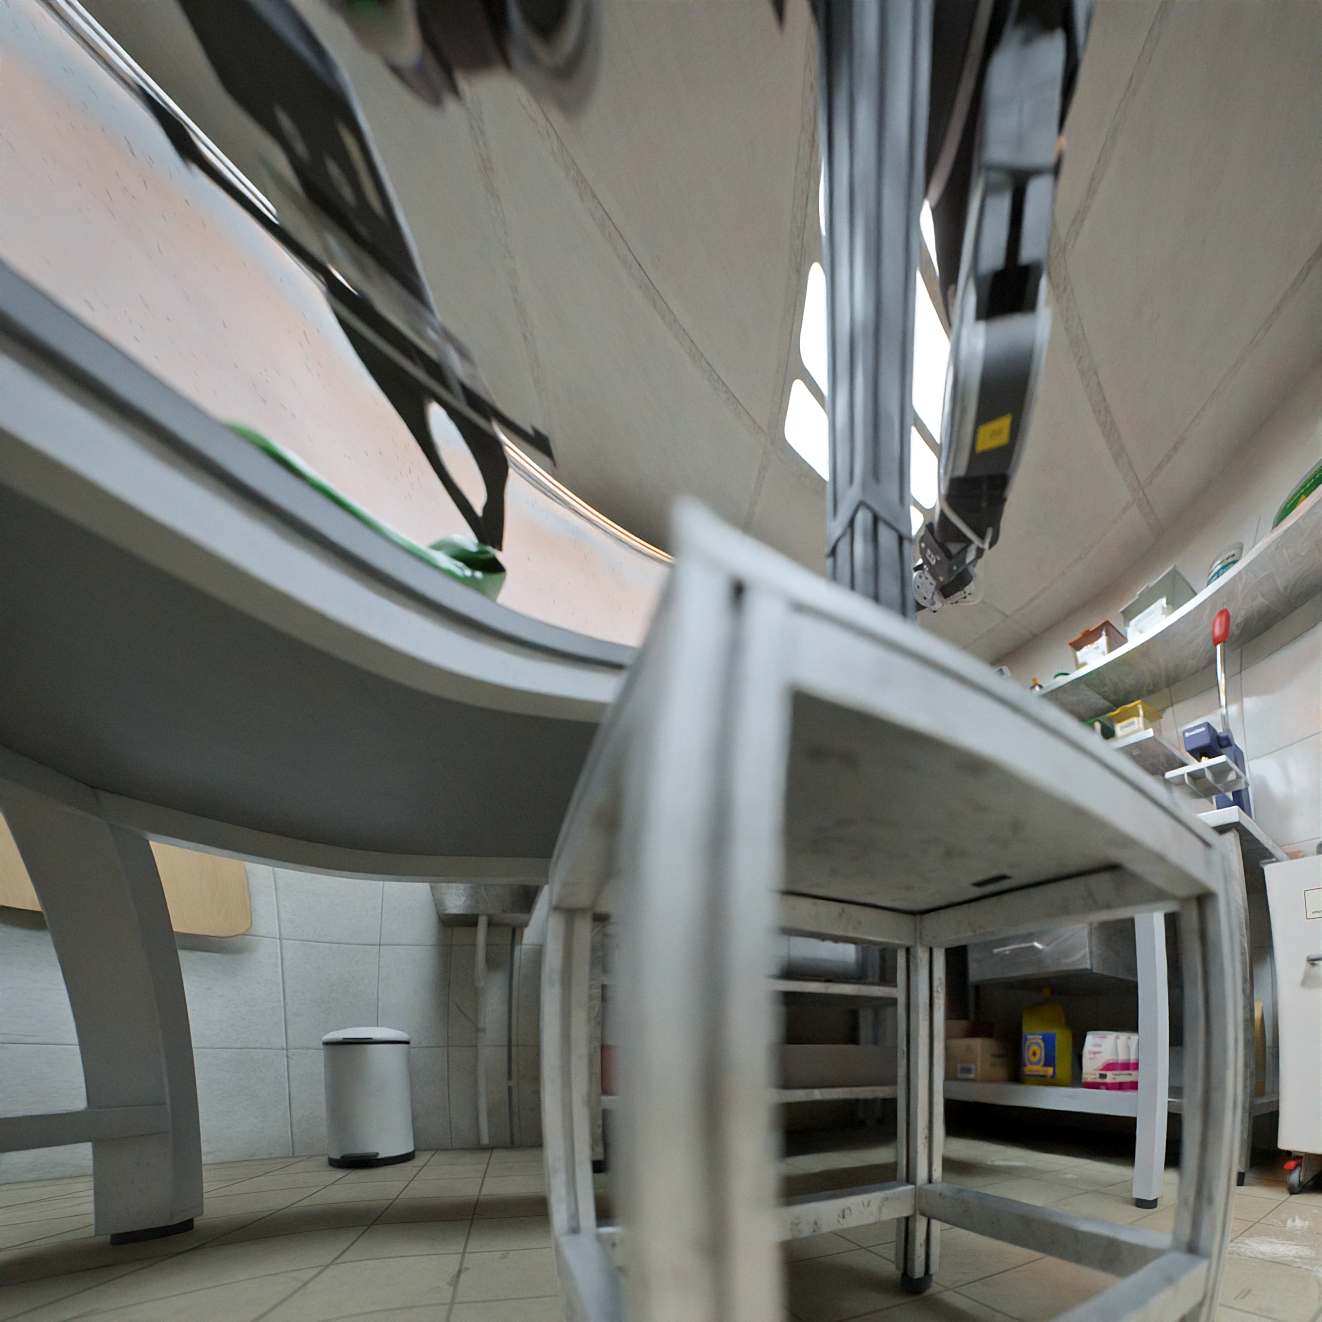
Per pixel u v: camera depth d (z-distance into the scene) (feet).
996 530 1.709
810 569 5.996
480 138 3.923
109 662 1.628
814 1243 2.940
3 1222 2.864
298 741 1.799
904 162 1.257
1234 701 4.899
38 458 1.063
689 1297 0.497
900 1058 2.294
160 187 2.725
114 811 2.331
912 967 2.216
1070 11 1.439
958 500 1.609
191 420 1.099
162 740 1.919
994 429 1.424
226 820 2.427
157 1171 2.388
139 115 2.729
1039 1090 4.128
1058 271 4.083
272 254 2.846
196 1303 1.754
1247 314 4.402
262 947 4.112
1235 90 3.841
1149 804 0.987
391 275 1.411
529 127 3.863
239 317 2.760
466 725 1.715
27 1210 3.046
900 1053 2.293
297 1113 4.272
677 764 0.466
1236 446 4.955
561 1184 1.489
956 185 1.552
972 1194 2.070
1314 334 4.571
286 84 1.239
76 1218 2.822
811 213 3.878
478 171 3.998
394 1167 4.062
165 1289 1.883
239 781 2.091
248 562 1.126
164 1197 2.402
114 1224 2.357
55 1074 3.740
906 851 1.471
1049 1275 2.407
